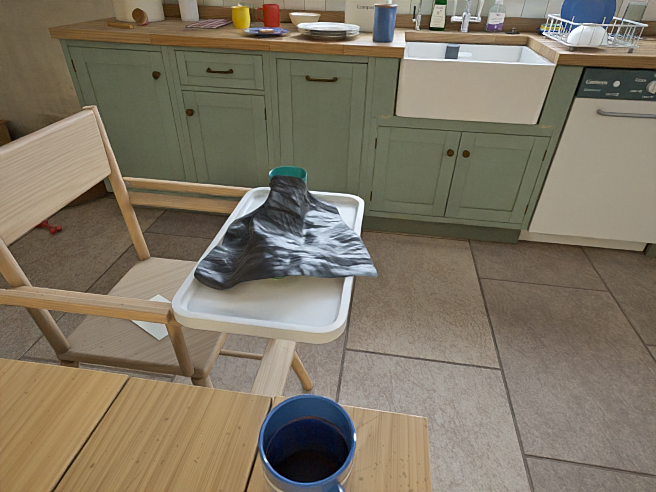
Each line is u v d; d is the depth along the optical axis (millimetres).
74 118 785
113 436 441
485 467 1177
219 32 1841
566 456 1211
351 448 339
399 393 1372
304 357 1488
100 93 1962
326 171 2012
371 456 428
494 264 1987
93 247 2028
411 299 1762
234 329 594
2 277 1824
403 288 1821
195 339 814
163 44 1759
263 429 351
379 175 1976
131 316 613
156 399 479
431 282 1861
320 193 925
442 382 1412
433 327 1628
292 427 397
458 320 1663
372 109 1810
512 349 1543
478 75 1654
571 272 1948
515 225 2018
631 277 1927
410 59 1656
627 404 1362
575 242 2112
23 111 2742
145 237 2111
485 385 1407
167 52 1805
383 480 409
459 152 1859
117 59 1854
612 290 1845
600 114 1663
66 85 2596
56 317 1629
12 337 1541
